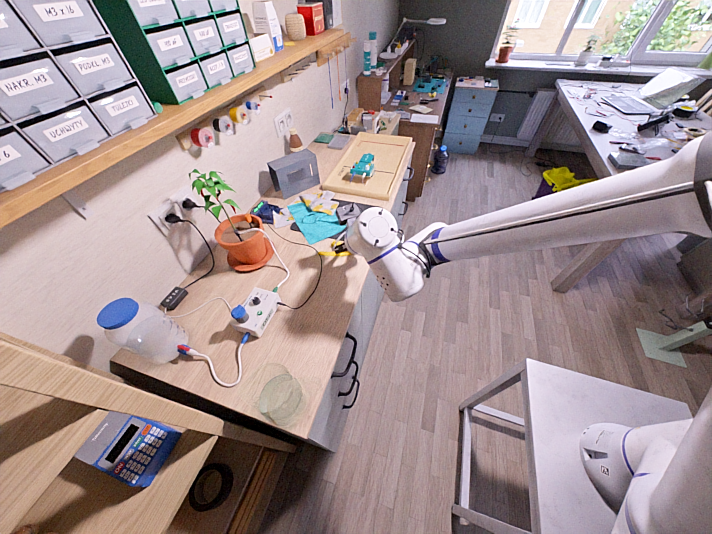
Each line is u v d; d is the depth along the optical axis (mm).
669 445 477
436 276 1953
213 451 878
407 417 1358
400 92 2411
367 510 1133
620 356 1531
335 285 826
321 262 887
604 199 322
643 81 2511
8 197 347
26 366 262
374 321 1581
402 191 1458
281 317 757
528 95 2858
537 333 1638
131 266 692
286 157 1087
